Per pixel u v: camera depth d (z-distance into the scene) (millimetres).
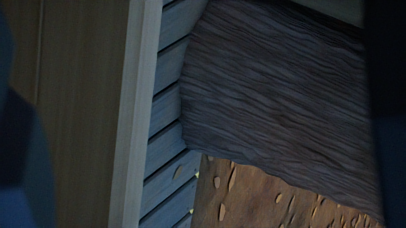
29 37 333
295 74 2652
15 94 77
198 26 2733
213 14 2751
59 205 347
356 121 2590
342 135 2598
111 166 332
